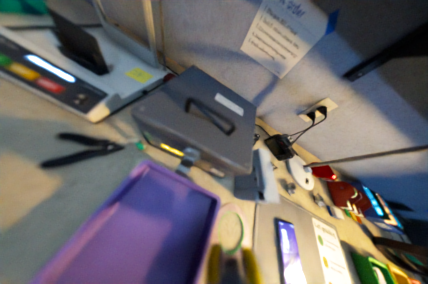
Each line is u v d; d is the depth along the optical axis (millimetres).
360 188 550
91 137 204
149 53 316
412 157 435
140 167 191
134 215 182
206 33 362
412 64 262
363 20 240
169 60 452
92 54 222
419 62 256
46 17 299
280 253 253
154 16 378
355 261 343
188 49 423
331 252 324
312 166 419
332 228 377
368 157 299
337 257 325
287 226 292
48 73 197
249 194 225
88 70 247
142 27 422
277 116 515
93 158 197
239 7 291
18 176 153
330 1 237
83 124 216
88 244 149
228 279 84
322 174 439
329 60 307
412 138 383
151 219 189
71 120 211
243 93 485
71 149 190
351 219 460
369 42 259
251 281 110
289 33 294
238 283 82
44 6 291
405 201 655
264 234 263
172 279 166
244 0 279
